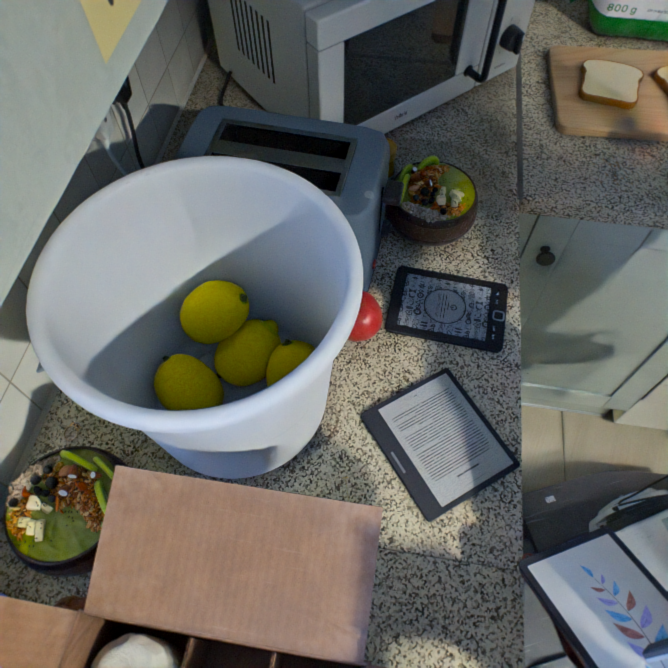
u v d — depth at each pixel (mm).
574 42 1145
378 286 839
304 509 481
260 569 474
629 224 943
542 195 931
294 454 685
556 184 943
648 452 1646
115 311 628
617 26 1121
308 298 686
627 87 1020
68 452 616
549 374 1462
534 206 942
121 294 631
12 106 156
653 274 1079
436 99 1005
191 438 518
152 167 576
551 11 1201
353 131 735
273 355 687
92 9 186
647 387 1425
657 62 1078
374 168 700
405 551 650
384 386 756
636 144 992
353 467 700
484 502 677
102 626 523
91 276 577
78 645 480
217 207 624
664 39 1130
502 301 814
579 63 1077
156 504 489
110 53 200
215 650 592
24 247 169
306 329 743
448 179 848
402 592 627
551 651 1222
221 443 538
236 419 442
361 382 759
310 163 704
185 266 683
